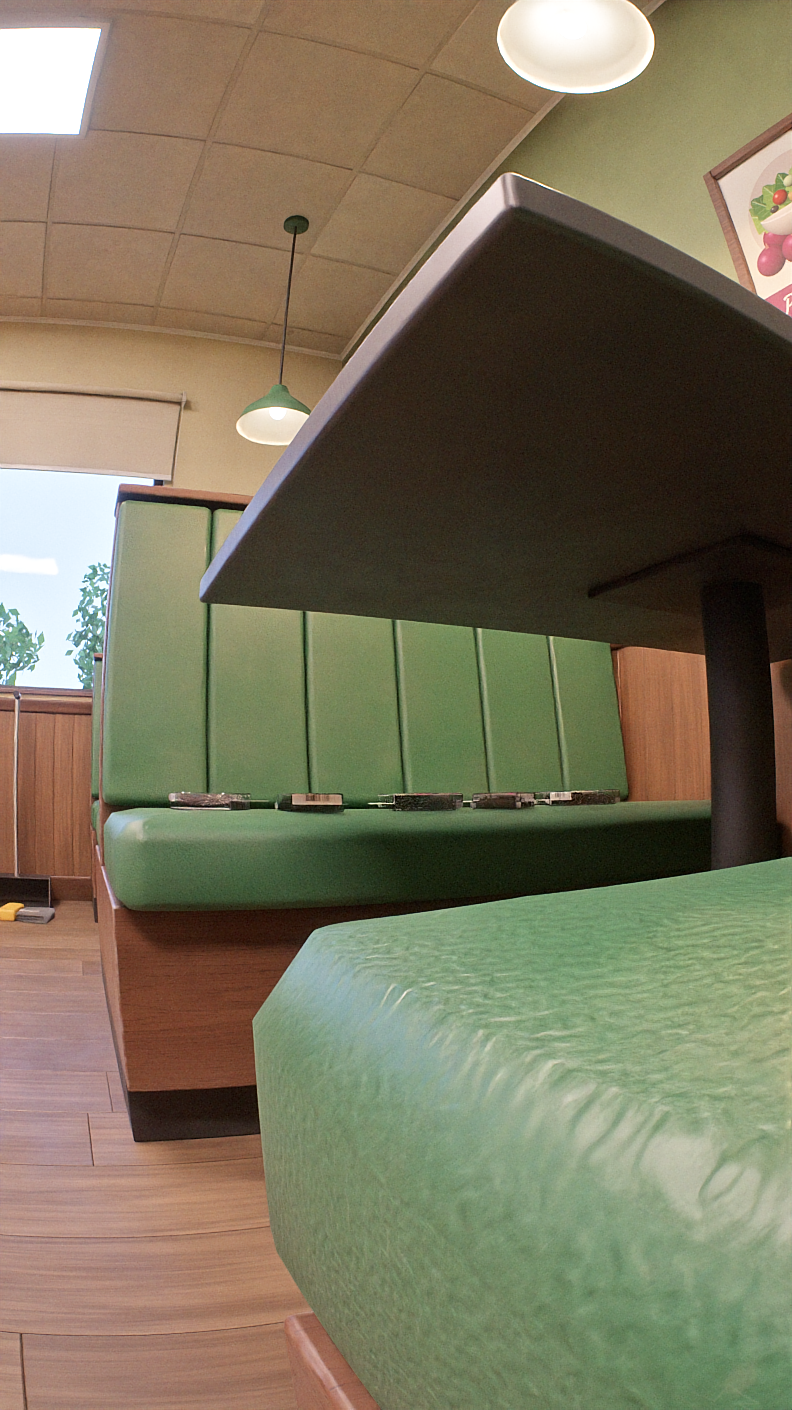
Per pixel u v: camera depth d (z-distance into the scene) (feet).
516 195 0.836
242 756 4.323
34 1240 1.724
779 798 4.260
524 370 1.258
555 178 6.517
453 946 0.468
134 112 6.160
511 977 0.387
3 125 5.594
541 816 3.475
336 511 1.967
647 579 2.479
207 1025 2.778
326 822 3.024
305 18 5.073
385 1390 0.285
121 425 10.683
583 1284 0.180
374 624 4.920
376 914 3.158
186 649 4.330
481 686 5.193
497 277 0.983
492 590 2.772
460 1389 0.215
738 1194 0.166
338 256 9.685
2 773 9.488
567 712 5.426
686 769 5.050
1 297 9.355
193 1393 1.132
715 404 1.325
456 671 5.100
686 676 5.094
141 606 4.267
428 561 2.420
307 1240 0.409
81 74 5.170
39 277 9.101
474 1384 0.207
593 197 5.949
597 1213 0.200
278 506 1.916
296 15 5.012
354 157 7.535
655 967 0.347
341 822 3.049
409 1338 0.263
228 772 4.262
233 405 11.645
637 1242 0.179
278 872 2.834
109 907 2.969
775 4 3.265
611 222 0.912
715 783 2.477
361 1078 0.372
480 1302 0.213
